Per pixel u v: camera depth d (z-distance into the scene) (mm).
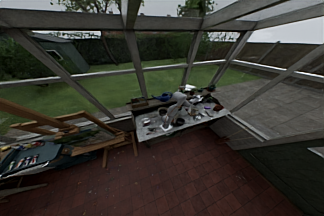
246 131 1247
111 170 1388
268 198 1130
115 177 1318
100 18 508
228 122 1504
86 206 1093
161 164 1446
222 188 1209
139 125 1185
